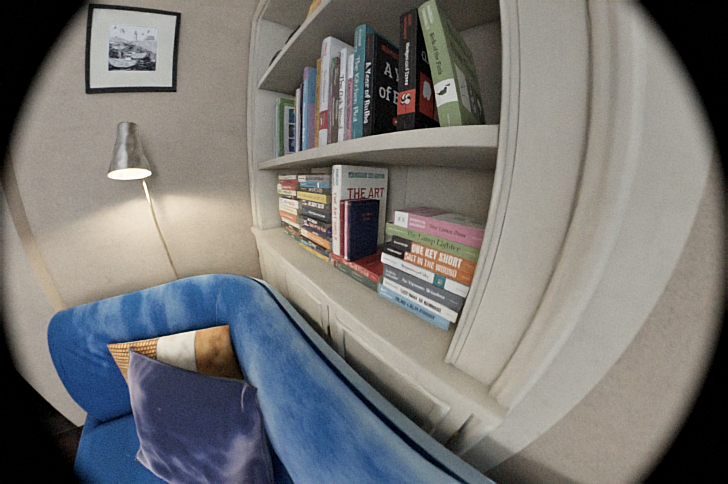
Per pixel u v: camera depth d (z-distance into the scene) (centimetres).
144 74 45.9
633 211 8.7
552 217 14.5
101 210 50.7
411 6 28.8
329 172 91.1
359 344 43.2
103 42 28.8
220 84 71.1
